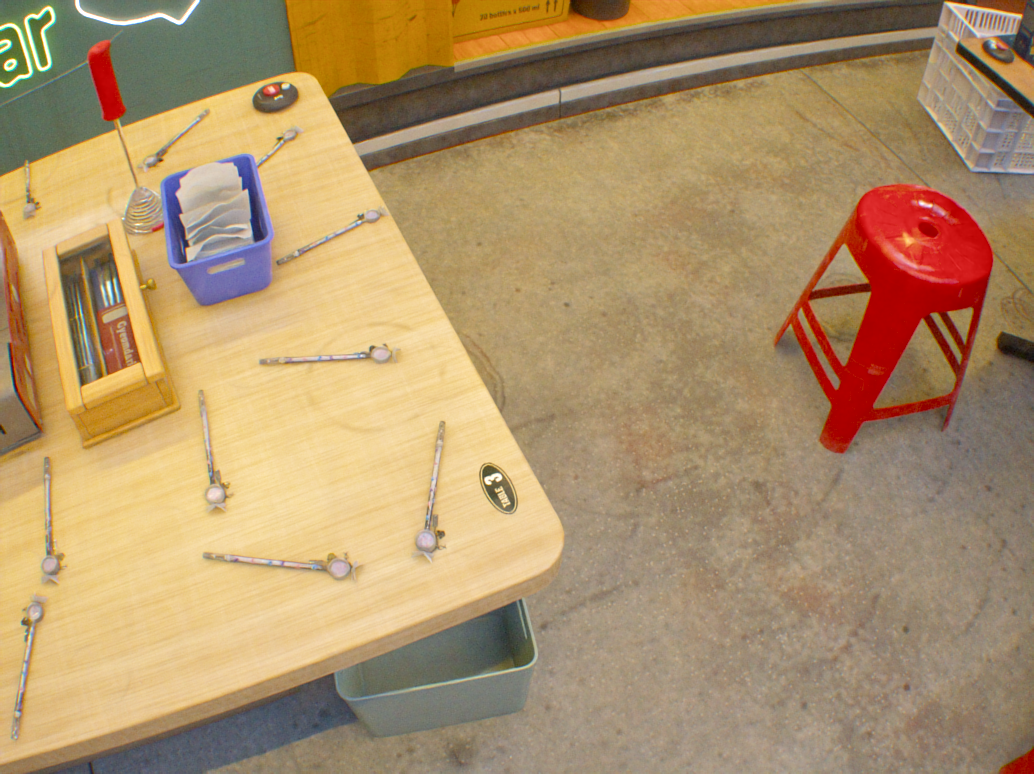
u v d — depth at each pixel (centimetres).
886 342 159.2
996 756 138.2
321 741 143.6
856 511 171.9
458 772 141.0
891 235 154.7
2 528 82.8
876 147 247.6
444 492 86.9
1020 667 149.0
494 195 228.7
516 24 231.1
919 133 254.2
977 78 230.1
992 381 192.9
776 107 257.8
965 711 144.5
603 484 176.0
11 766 68.4
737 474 177.4
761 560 165.6
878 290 155.3
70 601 78.3
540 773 141.1
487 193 229.2
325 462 88.8
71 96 179.4
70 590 79.0
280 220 111.1
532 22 232.6
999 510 171.3
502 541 83.7
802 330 183.6
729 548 167.2
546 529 84.5
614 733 145.4
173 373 95.7
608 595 161.4
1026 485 175.0
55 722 70.5
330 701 148.2
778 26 260.2
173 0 174.7
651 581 163.1
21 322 96.2
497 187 230.7
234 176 99.4
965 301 151.8
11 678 72.7
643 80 252.4
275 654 76.2
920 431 184.0
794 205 228.8
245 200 99.4
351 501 86.1
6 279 94.3
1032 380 193.3
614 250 216.4
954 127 257.5
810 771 139.8
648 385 191.1
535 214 224.2
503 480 87.7
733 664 152.8
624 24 236.7
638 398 188.9
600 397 189.0
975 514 170.9
